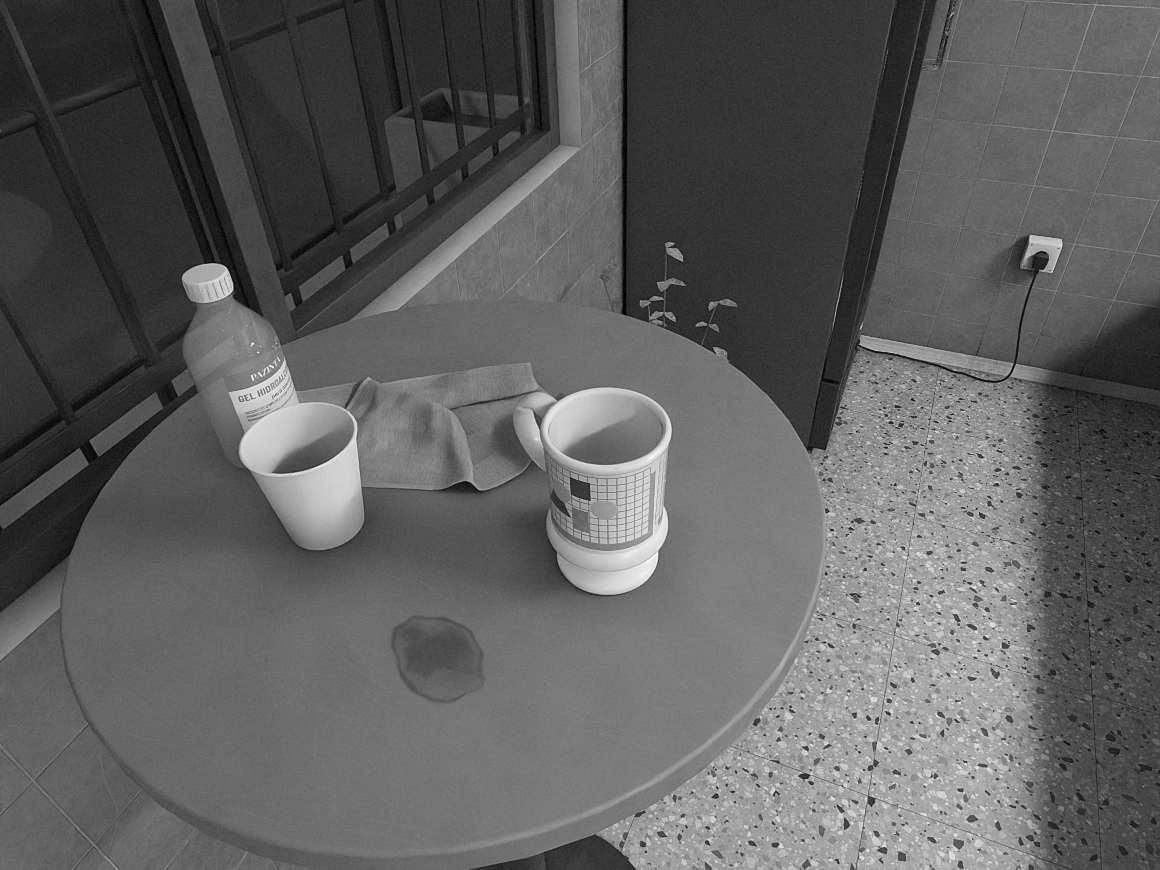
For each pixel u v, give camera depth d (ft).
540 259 5.506
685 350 2.660
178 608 1.900
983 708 5.532
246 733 1.648
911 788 5.123
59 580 2.766
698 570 1.941
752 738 5.414
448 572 1.960
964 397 8.171
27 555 2.698
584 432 1.873
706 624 1.820
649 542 1.813
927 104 7.271
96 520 2.133
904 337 8.715
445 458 2.262
